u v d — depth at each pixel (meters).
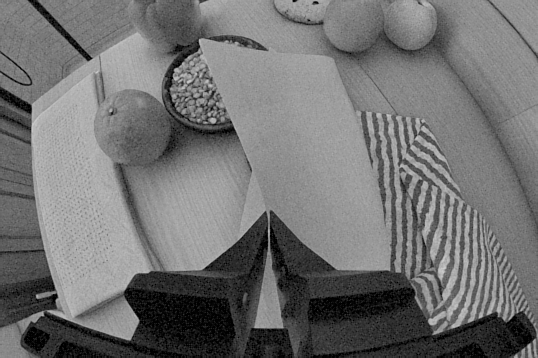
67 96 0.246
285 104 0.150
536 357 0.111
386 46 0.260
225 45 0.111
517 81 0.164
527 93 0.157
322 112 0.174
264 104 0.130
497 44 0.168
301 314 0.052
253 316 0.079
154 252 0.203
